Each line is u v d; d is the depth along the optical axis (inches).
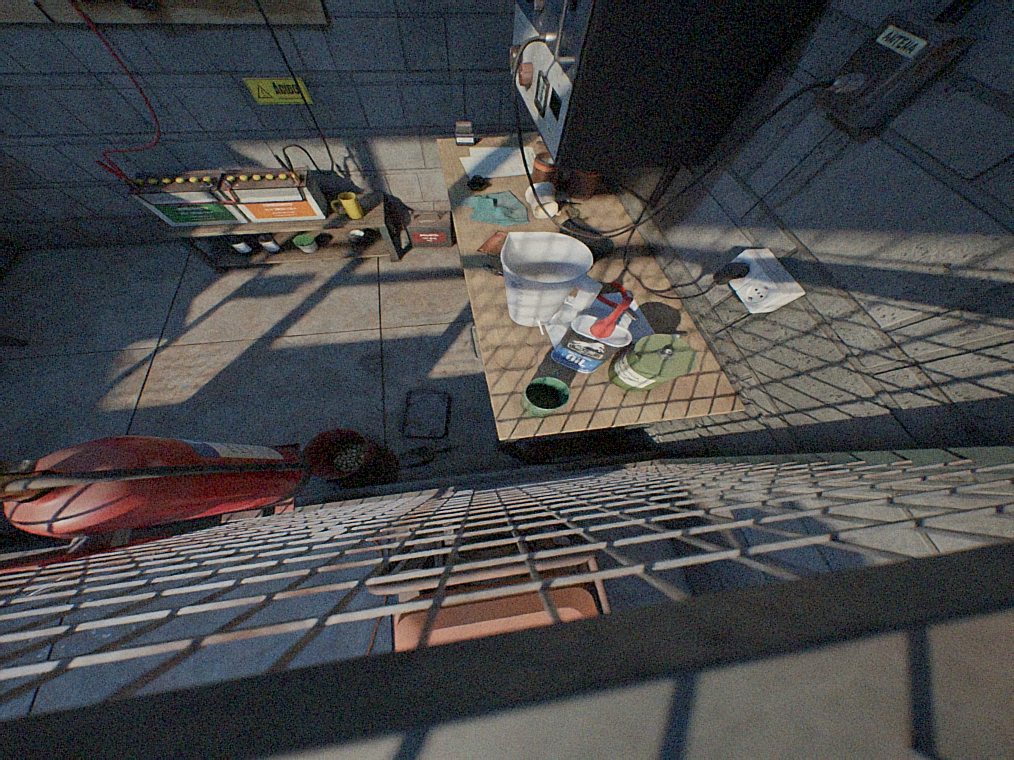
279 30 40.86
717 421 28.61
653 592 43.60
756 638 2.66
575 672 2.53
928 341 14.82
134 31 39.39
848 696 2.36
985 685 2.42
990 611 2.67
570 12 18.01
